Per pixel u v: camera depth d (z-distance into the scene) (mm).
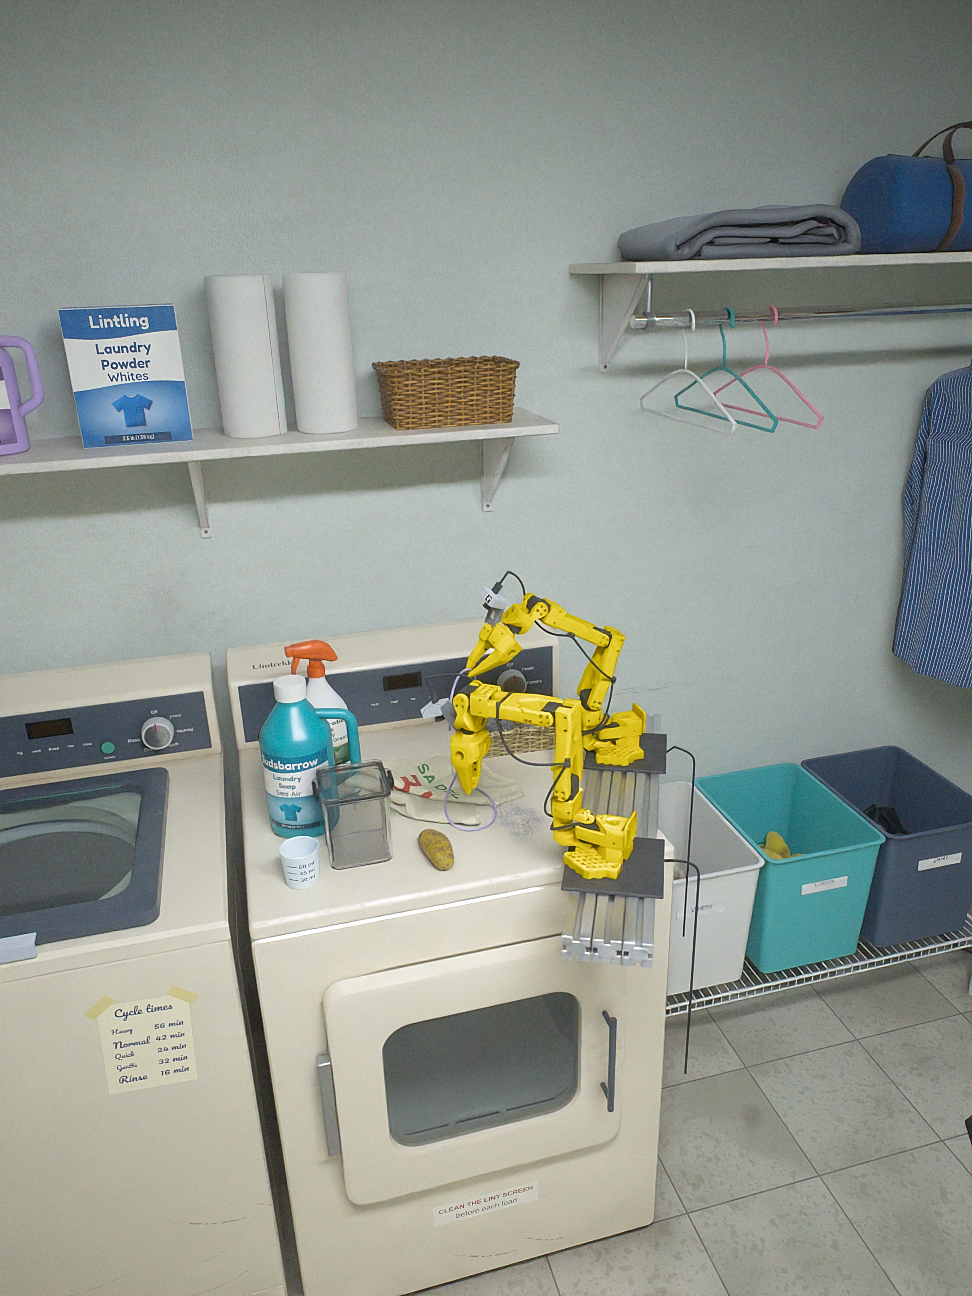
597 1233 1855
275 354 1729
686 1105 2183
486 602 1548
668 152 1925
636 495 2182
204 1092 1507
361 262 1849
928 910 2348
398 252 1860
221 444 1696
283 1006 1462
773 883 2171
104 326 1632
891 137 2034
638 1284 1805
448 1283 1818
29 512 1856
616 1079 1661
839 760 2586
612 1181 1811
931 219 1830
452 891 1468
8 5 1566
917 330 2217
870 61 1965
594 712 1685
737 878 2131
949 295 2206
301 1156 1582
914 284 2172
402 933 1471
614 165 1907
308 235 1807
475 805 1686
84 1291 1591
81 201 1692
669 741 2458
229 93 1691
